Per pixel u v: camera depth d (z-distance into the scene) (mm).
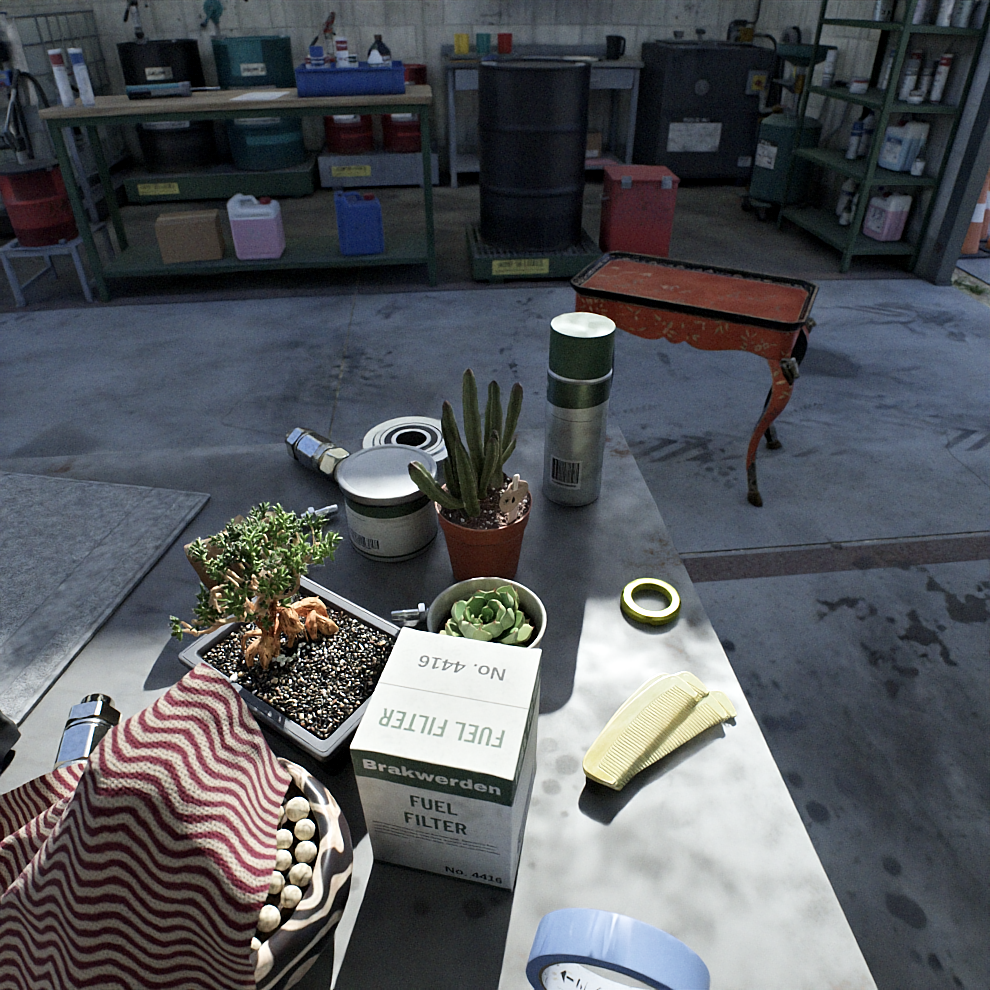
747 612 1820
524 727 401
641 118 5864
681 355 3083
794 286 2154
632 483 824
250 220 3553
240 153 5339
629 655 613
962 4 3334
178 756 348
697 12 5609
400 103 3243
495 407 623
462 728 400
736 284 2172
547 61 3729
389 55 3386
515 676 431
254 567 474
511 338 3227
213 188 5304
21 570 693
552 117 3414
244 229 3576
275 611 526
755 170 4827
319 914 387
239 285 3823
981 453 2444
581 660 609
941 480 2307
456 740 394
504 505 608
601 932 344
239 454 876
